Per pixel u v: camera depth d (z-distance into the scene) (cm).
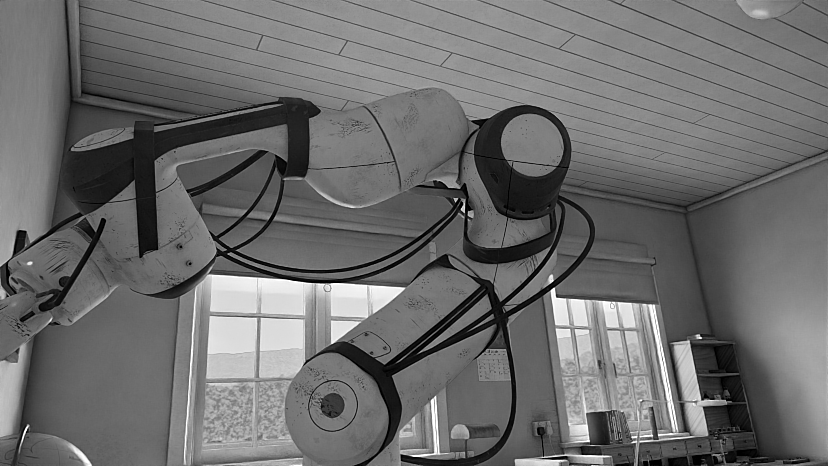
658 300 420.0
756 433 402.3
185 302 264.7
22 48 142.0
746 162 389.0
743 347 416.8
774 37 257.6
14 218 158.2
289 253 292.1
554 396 350.4
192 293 267.4
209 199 281.5
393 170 62.2
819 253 378.4
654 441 351.9
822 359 370.3
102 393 239.7
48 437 97.6
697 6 235.0
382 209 333.0
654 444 352.2
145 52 244.3
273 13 225.7
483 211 64.6
